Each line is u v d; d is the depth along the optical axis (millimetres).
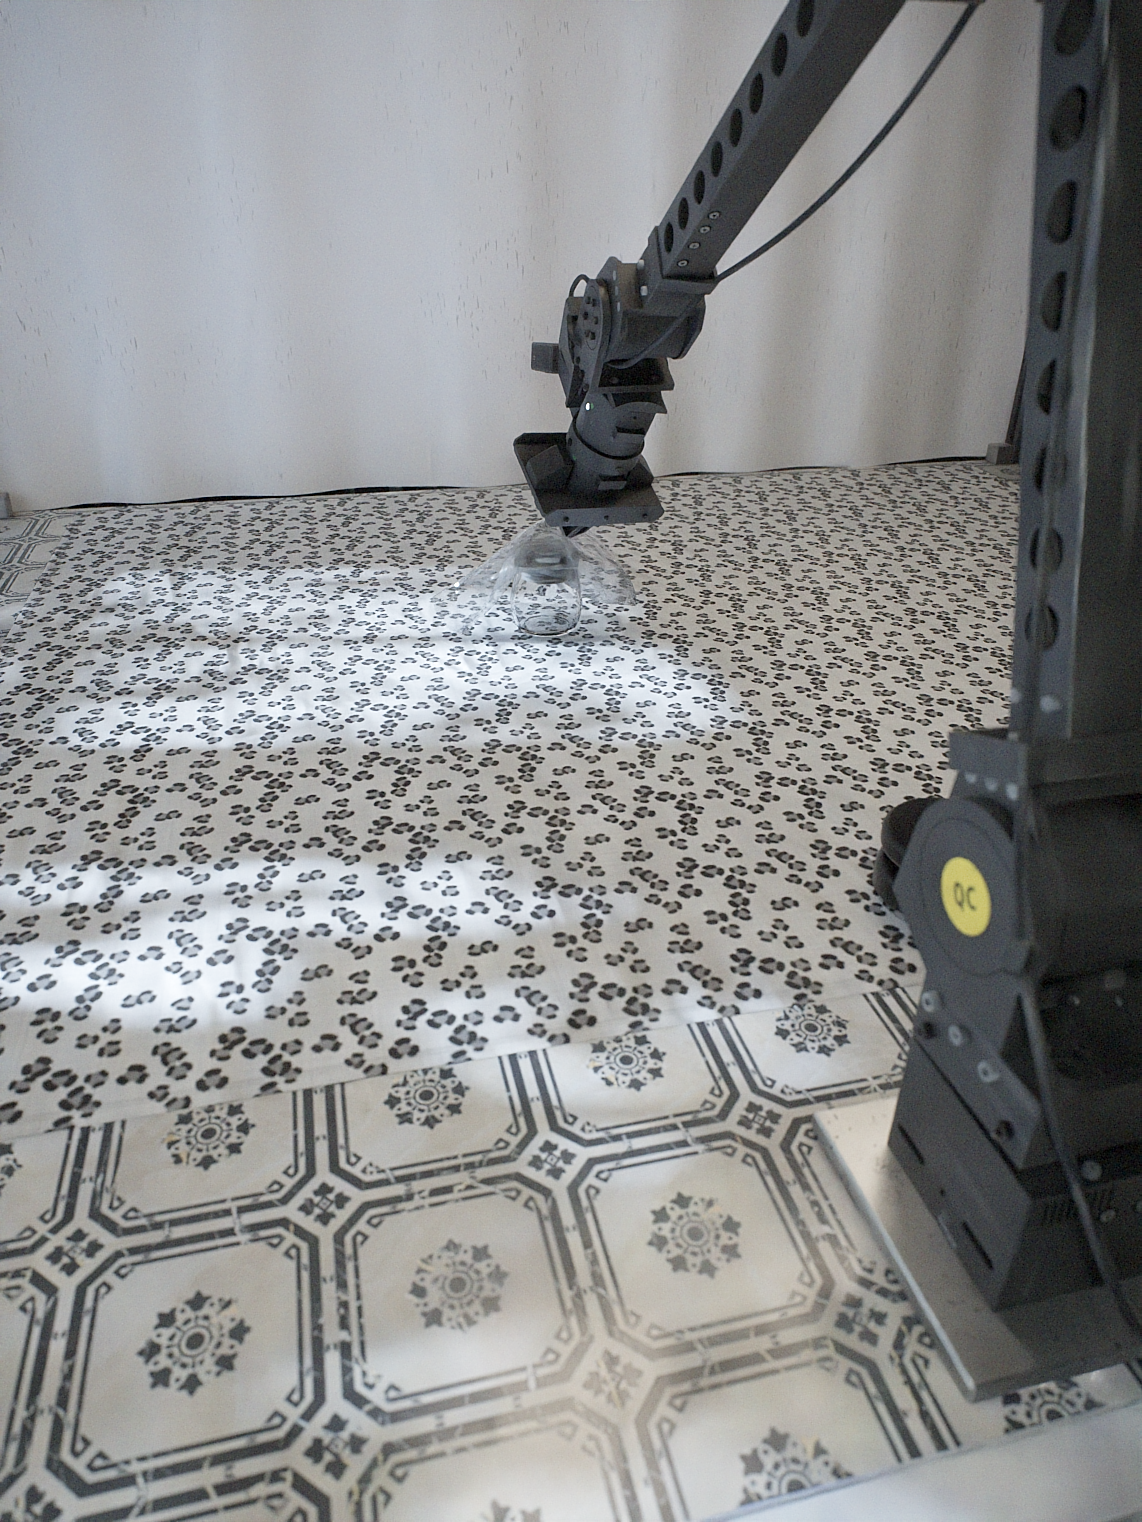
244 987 576
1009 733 396
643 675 935
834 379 1546
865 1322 412
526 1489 359
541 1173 472
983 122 1428
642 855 690
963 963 396
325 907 638
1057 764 357
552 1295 421
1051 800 368
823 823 726
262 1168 473
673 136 1335
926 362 1570
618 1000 570
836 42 472
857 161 542
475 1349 401
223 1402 383
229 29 1180
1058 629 390
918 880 419
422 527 1313
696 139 1349
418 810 736
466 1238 443
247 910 635
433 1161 477
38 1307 414
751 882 665
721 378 1507
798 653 981
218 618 1043
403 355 1399
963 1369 386
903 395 1581
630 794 757
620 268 714
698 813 736
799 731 845
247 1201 458
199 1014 557
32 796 747
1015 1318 403
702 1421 379
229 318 1326
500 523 1331
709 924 628
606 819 728
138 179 1232
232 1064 526
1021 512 375
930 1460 372
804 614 1068
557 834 711
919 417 1611
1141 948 377
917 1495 361
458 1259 434
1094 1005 431
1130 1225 398
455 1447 371
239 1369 394
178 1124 494
